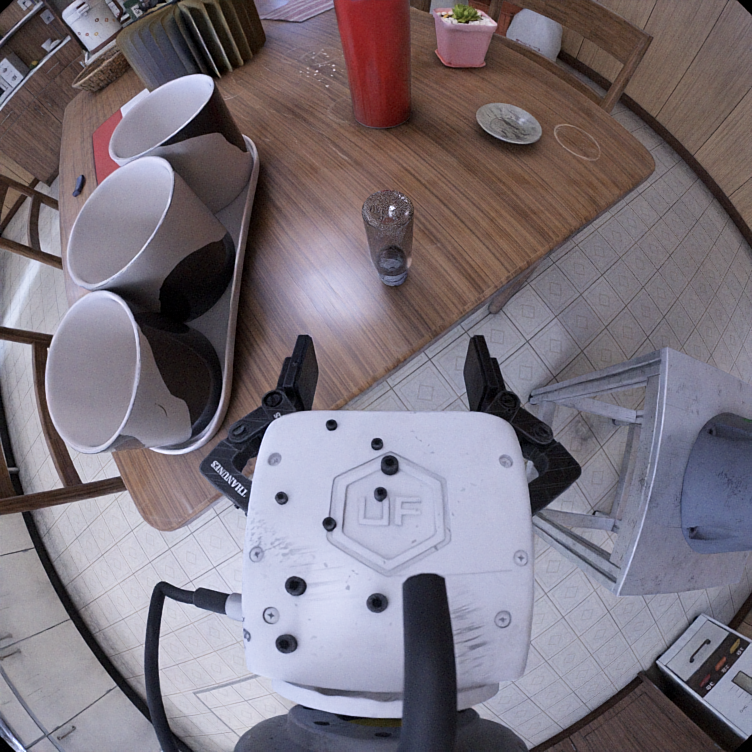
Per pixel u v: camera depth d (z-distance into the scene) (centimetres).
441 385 100.7
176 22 26.1
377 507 9.9
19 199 149.3
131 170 19.3
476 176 30.6
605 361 97.0
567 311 100.9
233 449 13.8
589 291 101.3
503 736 5.2
